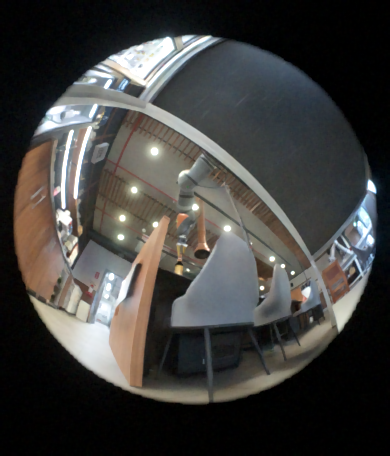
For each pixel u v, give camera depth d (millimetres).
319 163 429
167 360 516
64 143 632
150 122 1904
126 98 200
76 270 2751
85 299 2403
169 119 369
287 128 368
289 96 260
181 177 887
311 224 682
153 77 730
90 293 2525
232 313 440
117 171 2480
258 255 4135
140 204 3008
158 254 764
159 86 273
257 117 366
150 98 303
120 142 2090
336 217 634
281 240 3588
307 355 184
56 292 1006
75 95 61
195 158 2373
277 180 526
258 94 298
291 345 602
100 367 163
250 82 266
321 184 499
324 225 687
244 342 1474
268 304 737
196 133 396
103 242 3505
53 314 448
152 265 686
